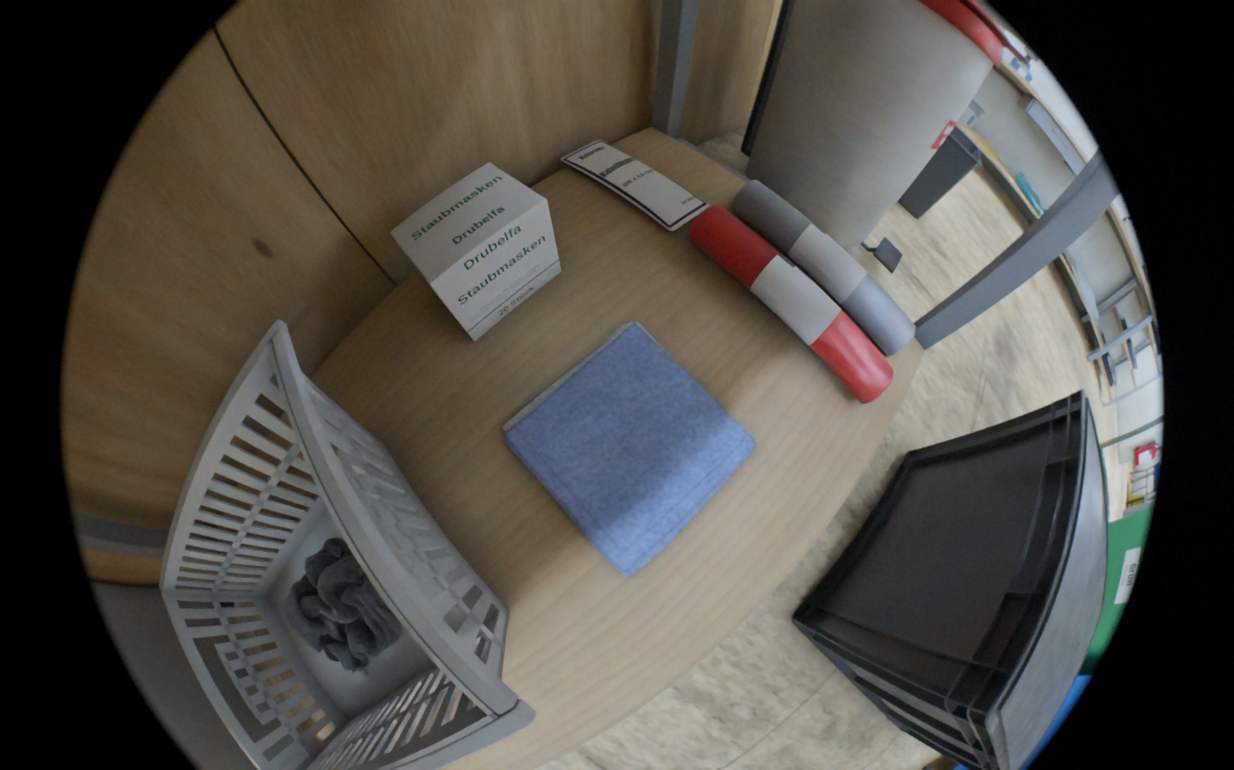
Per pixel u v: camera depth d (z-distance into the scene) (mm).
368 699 284
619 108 486
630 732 417
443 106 294
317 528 347
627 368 391
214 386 271
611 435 373
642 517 351
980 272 264
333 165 249
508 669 316
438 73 247
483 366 407
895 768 307
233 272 220
